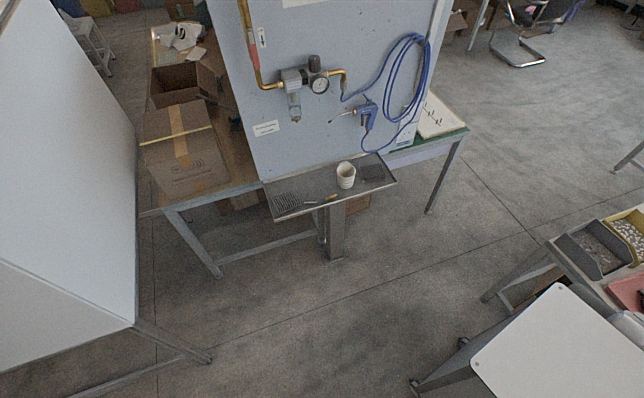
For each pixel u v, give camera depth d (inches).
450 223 85.88
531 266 55.41
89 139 42.20
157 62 80.39
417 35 34.71
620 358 34.33
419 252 80.76
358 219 87.40
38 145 31.41
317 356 66.49
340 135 44.73
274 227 86.45
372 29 33.76
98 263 35.32
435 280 76.08
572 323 36.66
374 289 75.08
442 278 76.35
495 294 67.71
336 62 35.35
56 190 32.00
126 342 69.11
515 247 80.97
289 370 65.00
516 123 110.44
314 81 32.15
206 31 90.57
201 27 86.23
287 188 46.13
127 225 45.43
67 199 33.34
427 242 82.47
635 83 123.22
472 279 76.01
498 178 95.26
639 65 130.87
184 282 77.31
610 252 48.12
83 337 36.73
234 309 72.97
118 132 52.92
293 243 83.25
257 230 85.99
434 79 128.21
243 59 31.40
